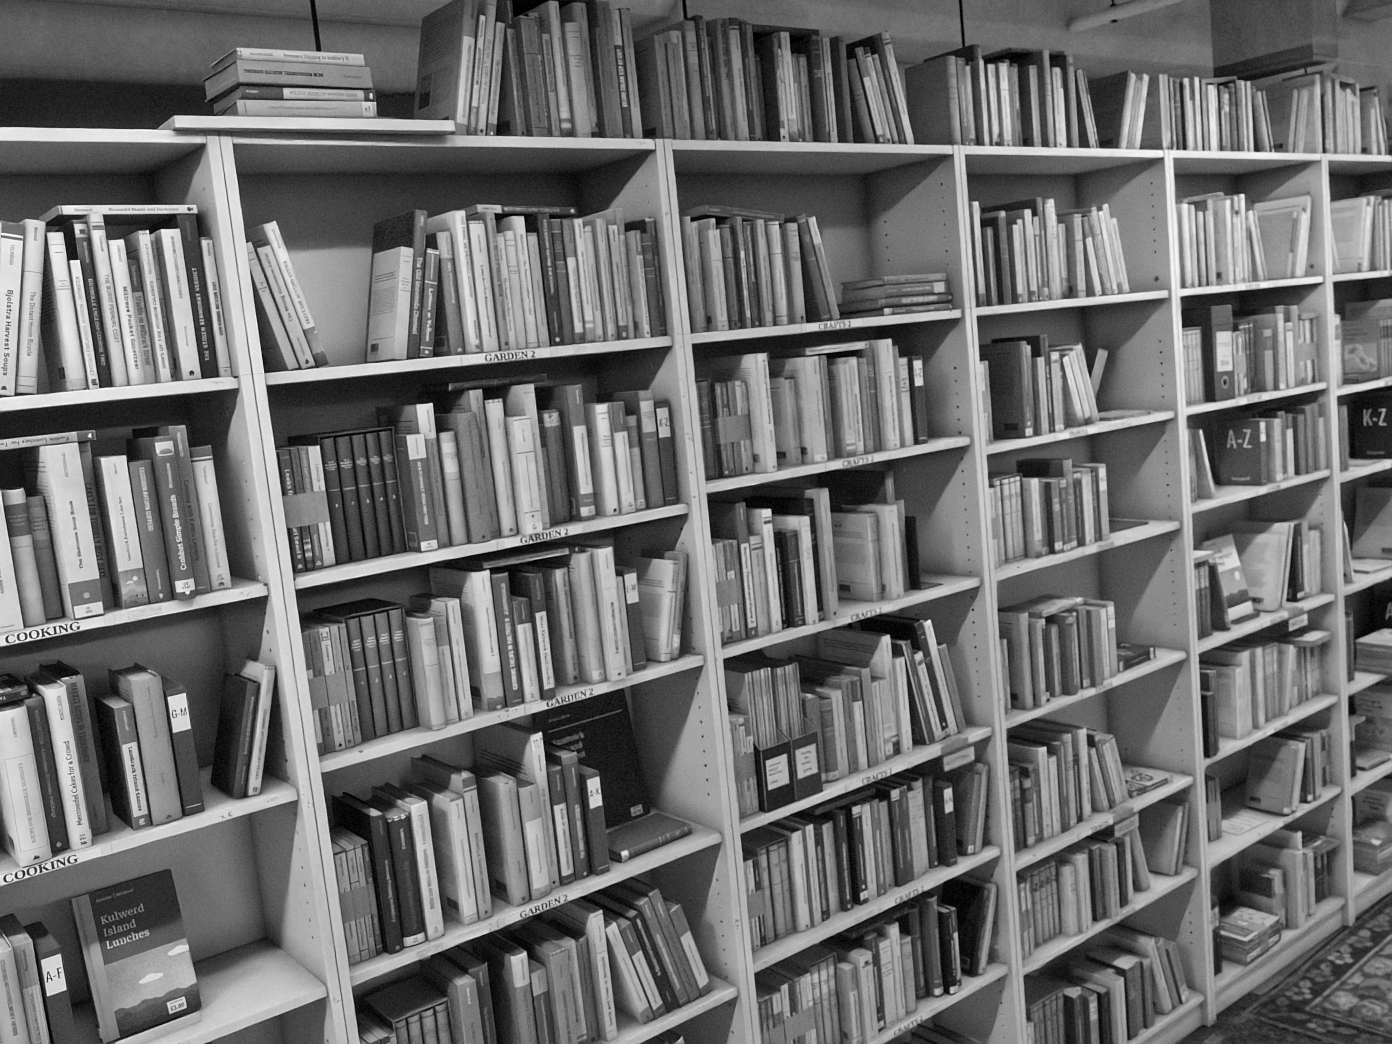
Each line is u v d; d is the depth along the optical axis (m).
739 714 2.603
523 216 2.230
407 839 2.135
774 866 2.664
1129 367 3.484
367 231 2.310
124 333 1.840
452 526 2.160
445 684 2.161
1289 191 3.876
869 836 2.812
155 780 1.882
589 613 2.324
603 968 2.390
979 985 3.015
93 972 1.924
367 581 2.338
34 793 1.774
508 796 2.248
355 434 2.121
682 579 2.458
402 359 2.118
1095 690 3.238
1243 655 3.689
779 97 2.537
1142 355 3.448
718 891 2.565
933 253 2.918
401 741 2.106
